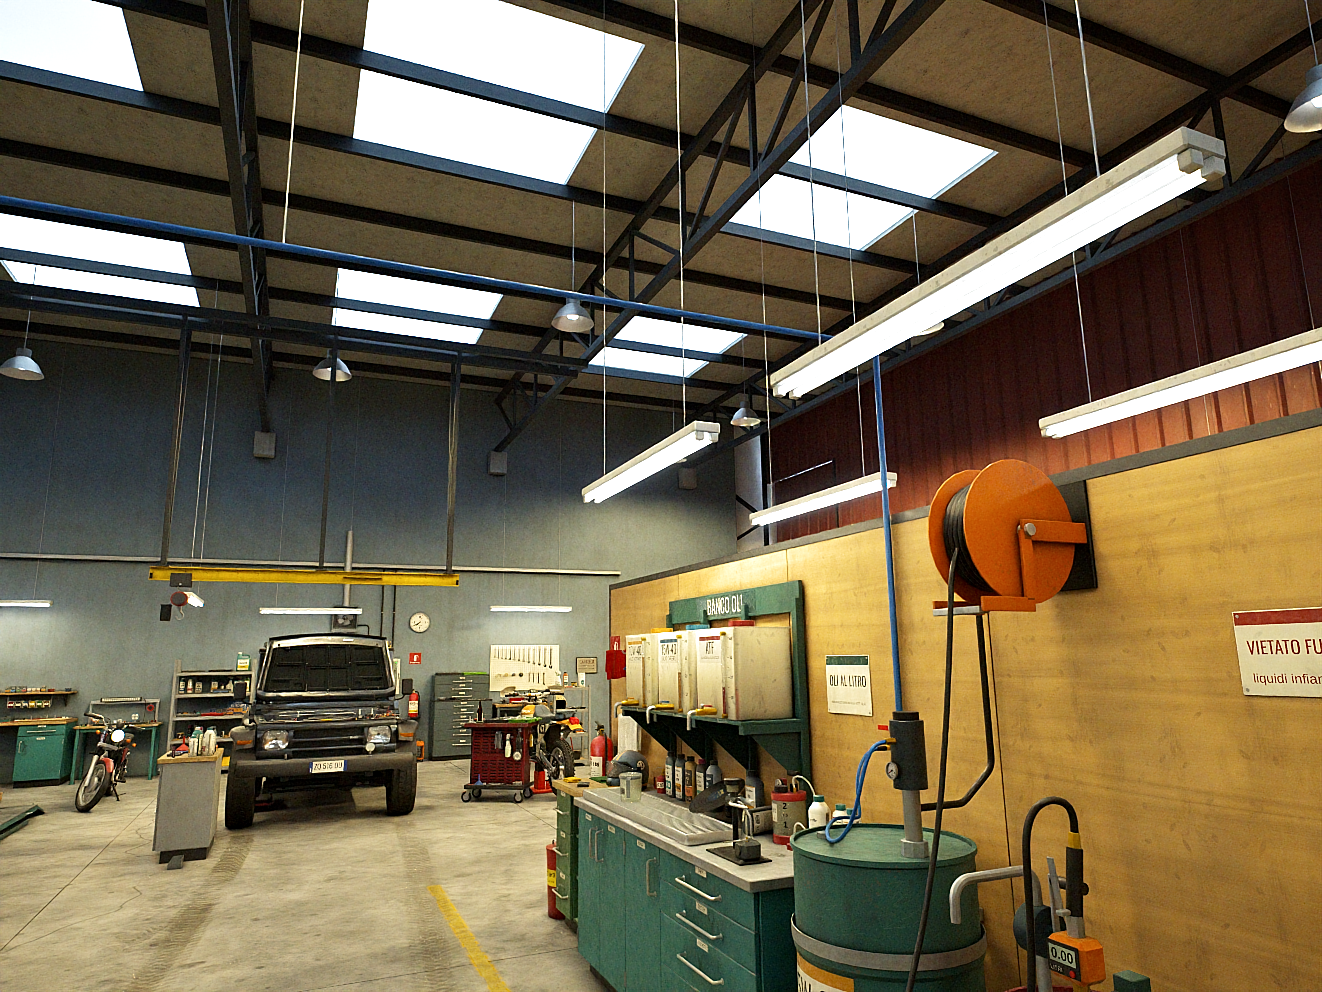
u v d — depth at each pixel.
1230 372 2.958
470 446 15.734
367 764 8.565
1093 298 10.845
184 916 5.572
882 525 3.306
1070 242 1.862
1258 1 6.696
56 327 12.676
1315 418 1.906
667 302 12.197
